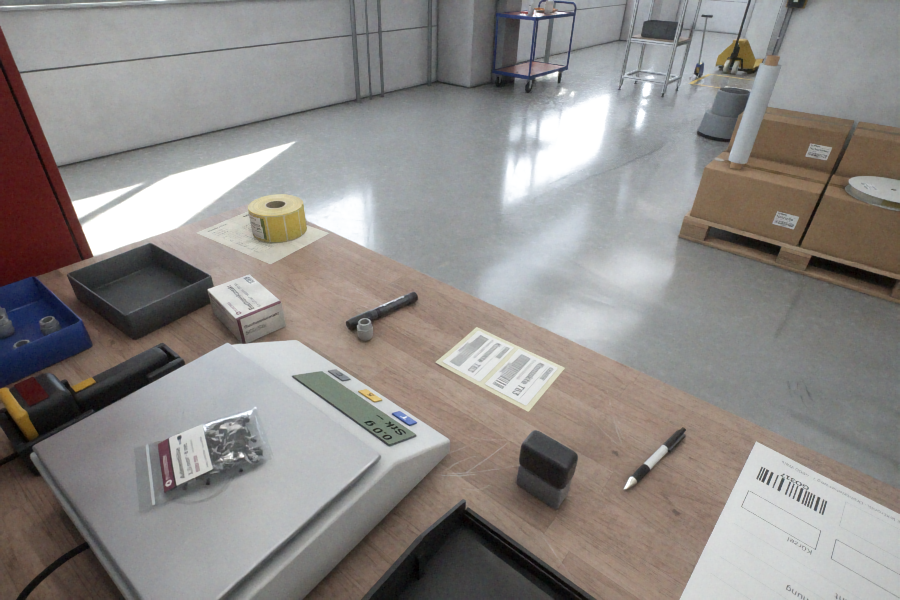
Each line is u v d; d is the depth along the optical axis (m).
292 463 0.509
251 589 0.423
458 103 5.795
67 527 0.552
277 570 0.437
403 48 6.093
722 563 0.538
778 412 1.926
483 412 0.707
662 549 0.549
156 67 4.101
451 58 6.462
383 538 0.551
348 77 5.616
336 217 3.232
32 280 0.874
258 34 4.656
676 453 0.657
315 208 3.337
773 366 2.146
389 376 0.762
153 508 0.465
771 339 2.300
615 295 2.568
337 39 5.331
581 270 2.765
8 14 3.317
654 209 3.469
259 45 4.721
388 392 0.734
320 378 0.662
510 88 6.526
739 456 0.656
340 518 0.484
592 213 3.388
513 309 2.442
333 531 0.482
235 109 4.740
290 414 0.563
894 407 1.965
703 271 2.791
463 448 0.655
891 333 2.363
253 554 0.432
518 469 0.597
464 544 0.538
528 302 2.495
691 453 0.658
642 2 10.163
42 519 0.559
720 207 2.925
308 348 0.754
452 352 0.811
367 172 3.906
